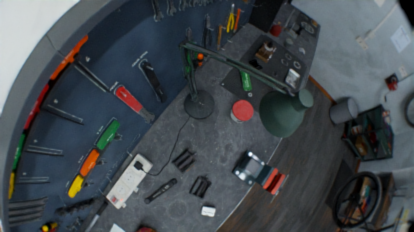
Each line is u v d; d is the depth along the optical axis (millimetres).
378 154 976
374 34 415
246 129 738
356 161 1427
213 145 724
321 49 1217
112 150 529
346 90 1285
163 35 366
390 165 625
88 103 293
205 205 660
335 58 1131
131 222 637
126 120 497
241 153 713
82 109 285
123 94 358
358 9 414
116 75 323
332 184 1388
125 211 650
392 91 528
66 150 295
